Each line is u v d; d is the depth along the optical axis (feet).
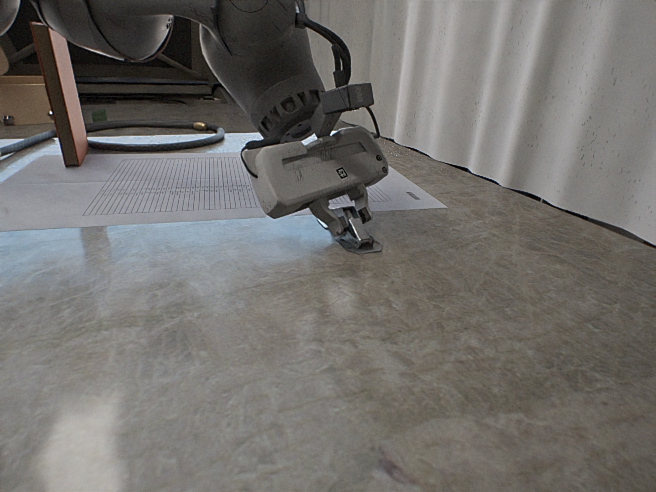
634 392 0.936
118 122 3.293
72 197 1.875
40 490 0.674
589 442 0.808
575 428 0.837
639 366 1.016
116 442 0.760
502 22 2.226
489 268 1.444
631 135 1.743
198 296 1.203
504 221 1.857
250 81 1.536
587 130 1.880
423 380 0.939
